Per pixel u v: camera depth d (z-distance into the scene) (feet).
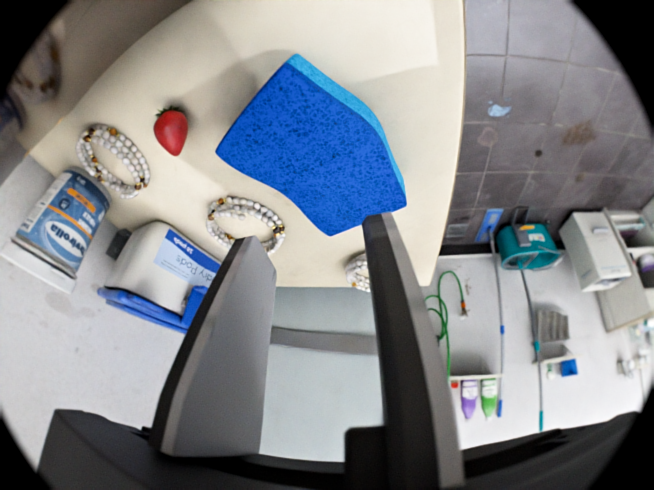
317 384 1.036
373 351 1.023
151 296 0.641
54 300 0.556
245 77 0.296
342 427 0.886
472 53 1.665
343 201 0.419
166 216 0.709
